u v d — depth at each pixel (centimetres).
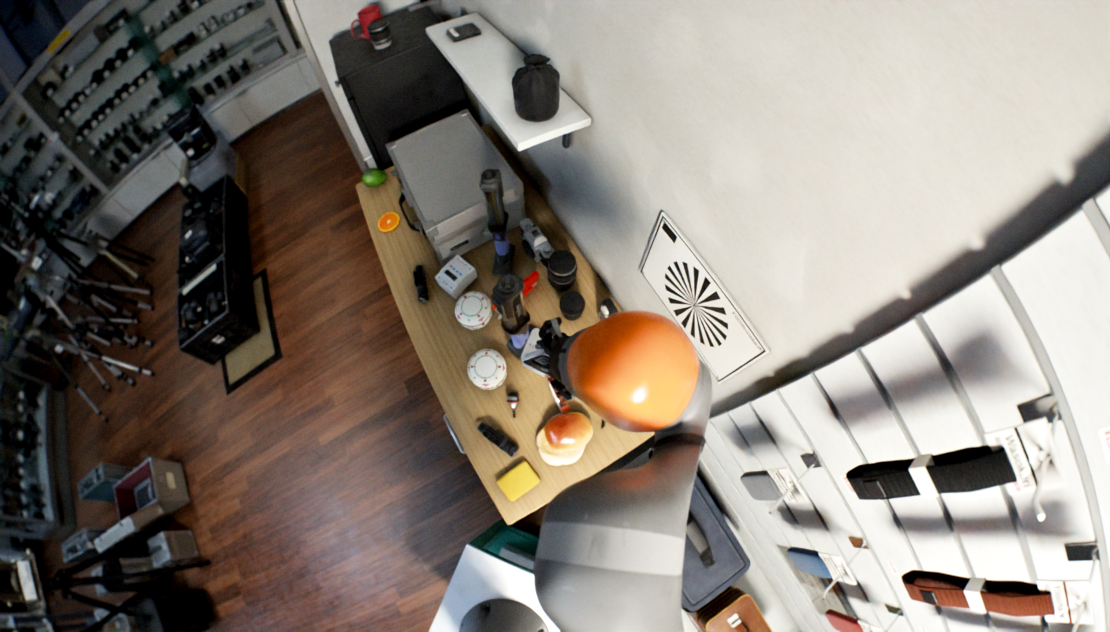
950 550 31.7
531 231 102.5
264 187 207.4
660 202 65.5
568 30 58.8
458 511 152.6
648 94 52.2
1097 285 11.7
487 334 100.3
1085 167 10.8
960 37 15.1
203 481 134.8
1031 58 11.0
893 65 21.5
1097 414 12.9
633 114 58.2
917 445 34.1
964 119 18.5
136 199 173.5
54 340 80.1
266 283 181.5
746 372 67.1
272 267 185.6
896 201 28.3
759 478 59.4
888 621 47.7
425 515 150.0
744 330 60.9
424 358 96.2
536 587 28.1
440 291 103.5
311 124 232.5
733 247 54.6
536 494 86.8
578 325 103.4
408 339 178.9
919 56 19.0
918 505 36.0
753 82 35.7
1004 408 22.2
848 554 54.4
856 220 33.7
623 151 66.9
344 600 128.5
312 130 229.9
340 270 189.0
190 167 161.2
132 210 175.7
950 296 25.2
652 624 24.5
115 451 124.1
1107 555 10.7
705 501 88.3
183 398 148.7
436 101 114.8
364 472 153.2
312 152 221.1
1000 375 22.0
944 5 14.6
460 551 145.9
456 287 99.6
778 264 47.9
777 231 45.2
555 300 105.5
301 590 126.0
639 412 36.0
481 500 155.6
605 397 36.4
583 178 87.2
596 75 60.3
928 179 24.2
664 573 26.9
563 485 88.2
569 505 30.3
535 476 86.5
